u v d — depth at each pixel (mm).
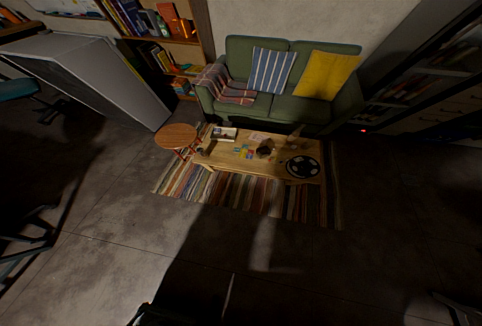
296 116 1061
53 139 1381
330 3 842
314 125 1166
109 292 786
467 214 1042
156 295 782
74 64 724
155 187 1120
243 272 841
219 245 915
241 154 833
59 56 667
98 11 1113
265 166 793
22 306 752
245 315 744
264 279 825
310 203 1067
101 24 1222
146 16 951
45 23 1310
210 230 962
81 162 1242
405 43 776
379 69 914
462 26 568
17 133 1417
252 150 850
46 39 767
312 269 853
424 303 778
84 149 1320
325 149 1351
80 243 911
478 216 1035
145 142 1375
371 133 1480
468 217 1030
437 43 634
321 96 1078
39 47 709
